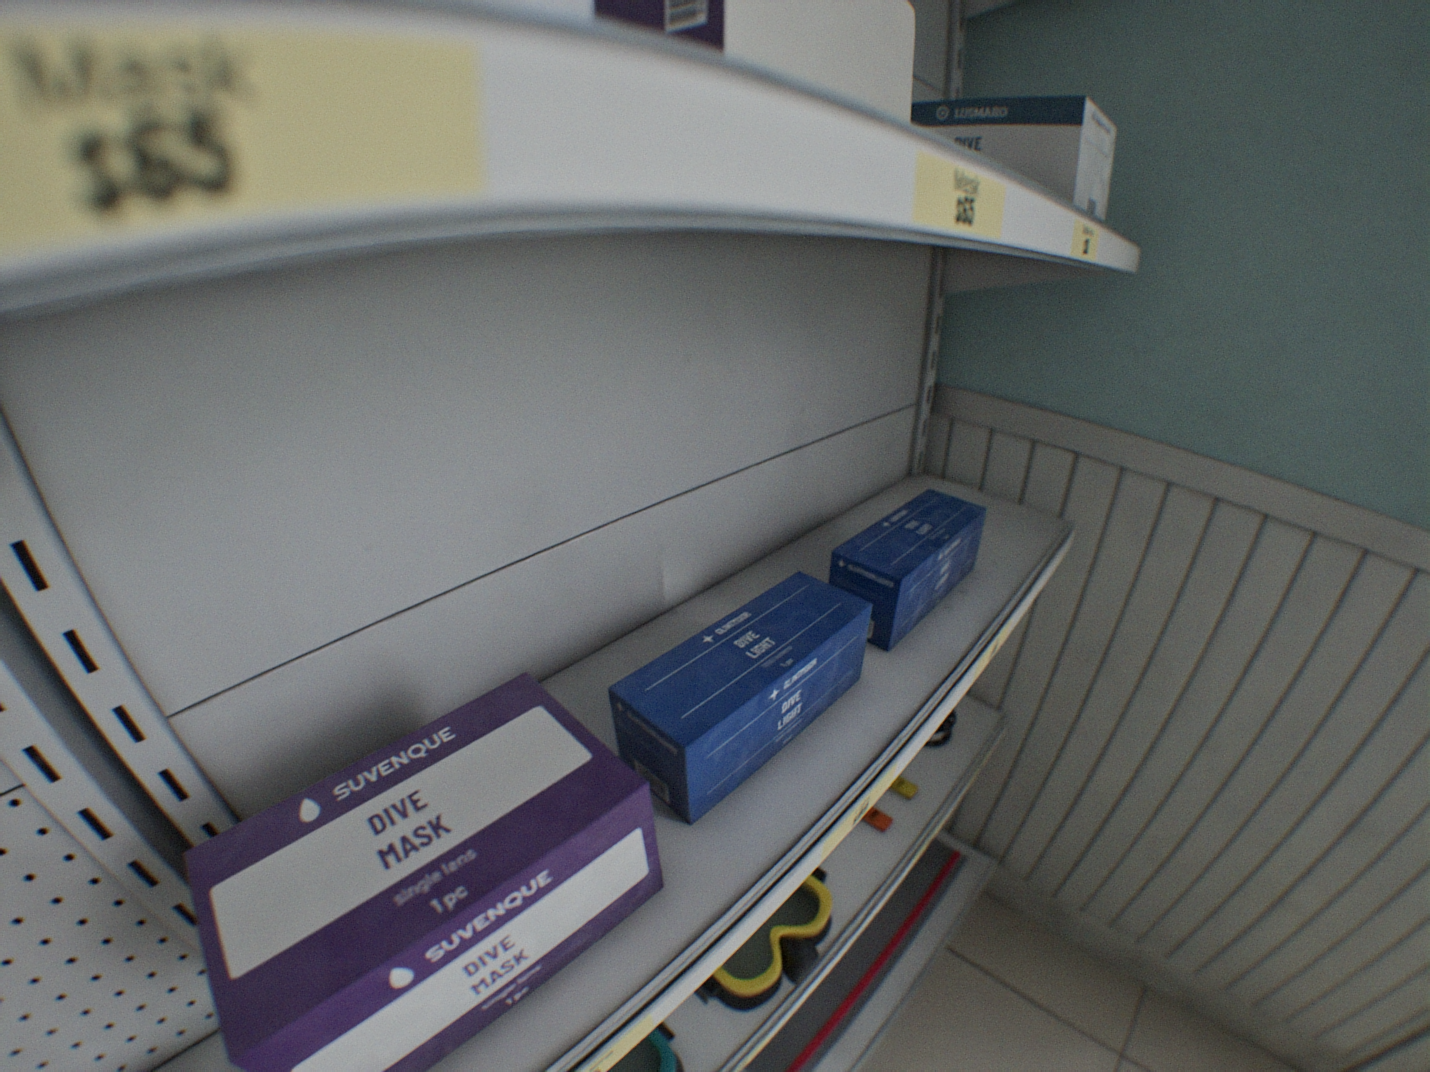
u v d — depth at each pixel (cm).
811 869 34.1
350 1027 16.4
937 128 44.0
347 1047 16.5
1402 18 29.8
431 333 30.4
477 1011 21.8
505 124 7.8
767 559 63.1
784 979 54.7
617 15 17.3
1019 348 71.1
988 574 60.7
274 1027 14.2
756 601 43.0
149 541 22.2
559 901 23.6
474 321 32.1
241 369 23.4
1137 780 78.4
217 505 24.4
